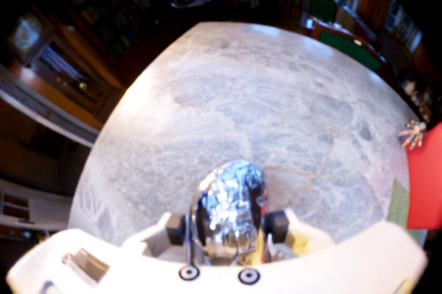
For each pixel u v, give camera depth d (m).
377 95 0.218
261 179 0.091
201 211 0.085
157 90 0.401
